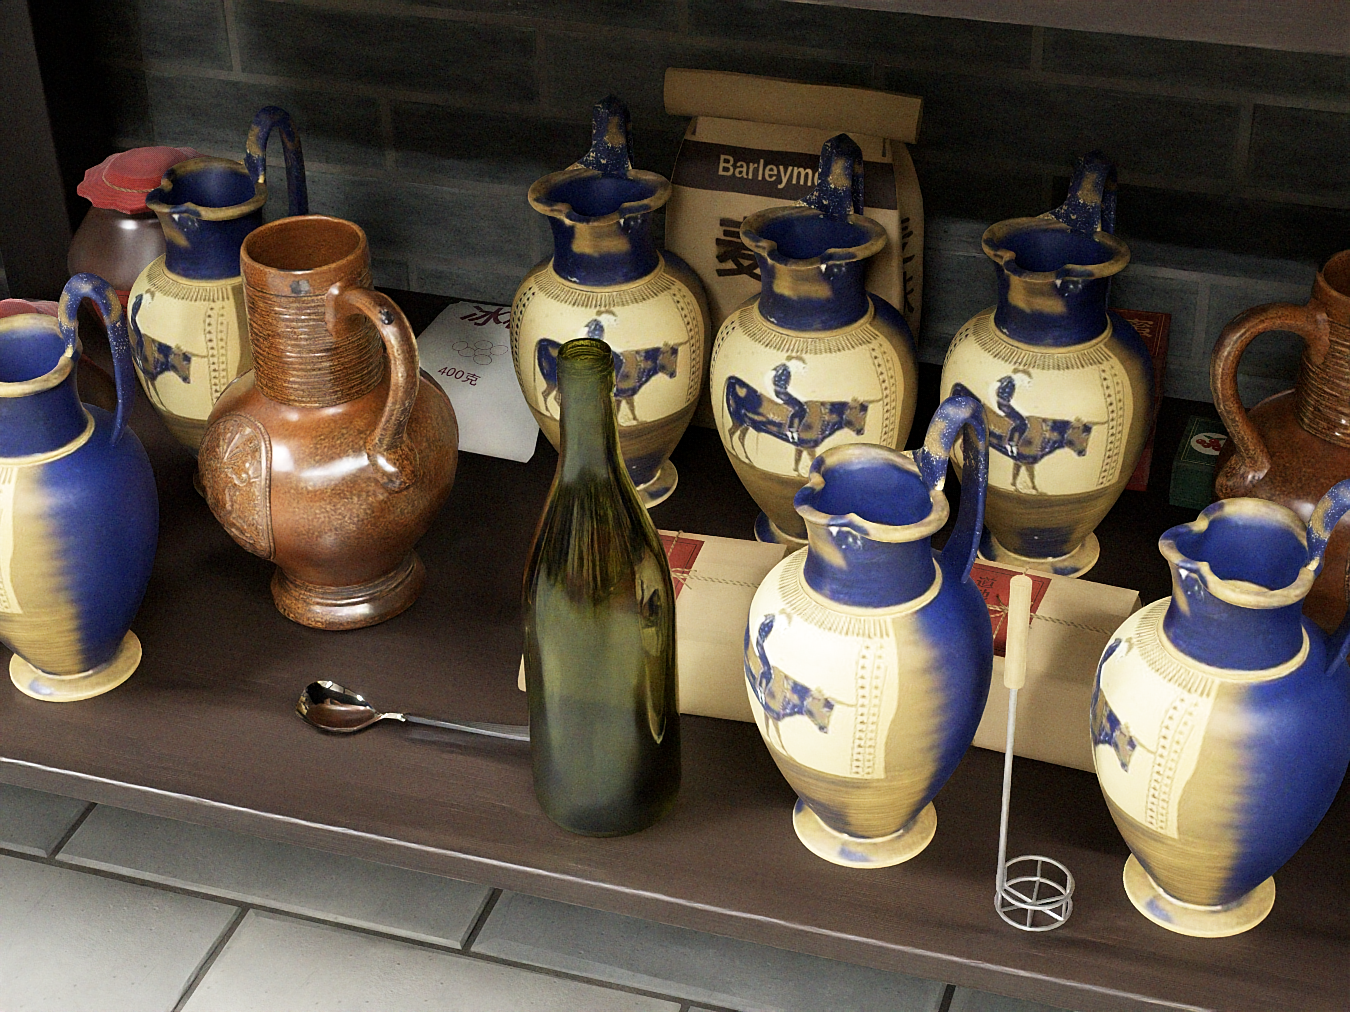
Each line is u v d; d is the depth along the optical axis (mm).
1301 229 1574
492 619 1428
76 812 1594
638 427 1464
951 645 1151
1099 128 1581
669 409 1466
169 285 1460
